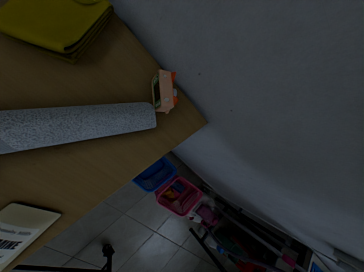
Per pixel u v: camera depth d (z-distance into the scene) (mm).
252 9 144
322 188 300
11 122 138
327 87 156
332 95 159
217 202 1465
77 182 215
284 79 177
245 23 157
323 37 128
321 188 302
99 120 178
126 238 992
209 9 169
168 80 244
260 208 785
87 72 232
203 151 626
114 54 255
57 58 209
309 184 318
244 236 1652
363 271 452
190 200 1110
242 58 190
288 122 224
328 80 150
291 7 126
